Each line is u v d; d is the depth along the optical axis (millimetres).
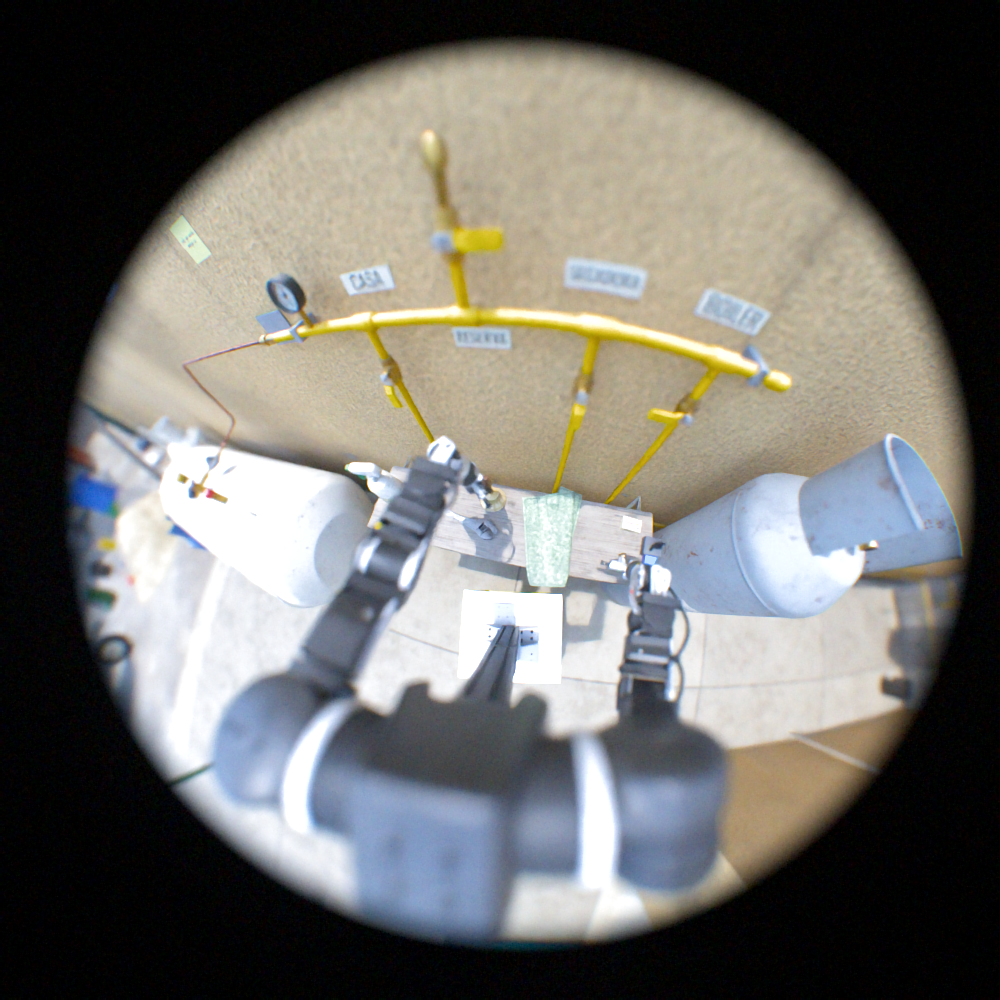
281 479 699
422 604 1217
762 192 95
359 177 139
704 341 259
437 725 128
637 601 385
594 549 654
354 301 296
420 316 273
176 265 170
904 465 155
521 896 496
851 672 809
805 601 245
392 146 115
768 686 904
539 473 750
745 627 1072
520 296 274
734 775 589
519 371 401
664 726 131
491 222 191
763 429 351
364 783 67
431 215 185
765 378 225
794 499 275
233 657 1001
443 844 56
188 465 725
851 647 881
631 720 149
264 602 1181
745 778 552
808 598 241
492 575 1280
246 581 1233
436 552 1336
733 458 452
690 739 107
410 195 163
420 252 227
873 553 202
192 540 969
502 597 802
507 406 495
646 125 85
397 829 58
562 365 369
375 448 827
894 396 168
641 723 142
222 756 66
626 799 80
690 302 220
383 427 672
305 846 526
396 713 133
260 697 107
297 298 235
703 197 121
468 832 59
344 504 826
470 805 66
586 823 72
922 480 135
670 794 73
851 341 157
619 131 94
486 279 257
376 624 215
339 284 267
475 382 445
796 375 237
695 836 58
